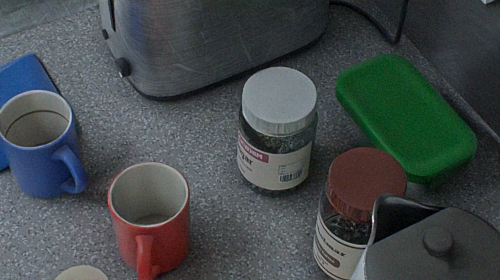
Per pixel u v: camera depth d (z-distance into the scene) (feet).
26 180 3.073
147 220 3.093
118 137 3.347
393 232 2.456
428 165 3.023
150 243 2.740
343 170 2.662
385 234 2.444
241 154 3.095
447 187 3.239
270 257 3.039
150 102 3.458
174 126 3.387
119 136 3.350
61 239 3.064
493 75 3.269
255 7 3.264
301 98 2.922
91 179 3.224
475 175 3.276
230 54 3.383
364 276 2.225
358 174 2.655
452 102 3.495
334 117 3.433
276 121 2.859
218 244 3.066
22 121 3.142
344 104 3.228
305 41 3.579
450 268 2.190
